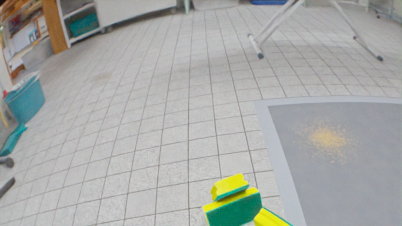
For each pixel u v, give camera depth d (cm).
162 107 118.2
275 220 71.7
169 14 230.0
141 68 147.5
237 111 111.1
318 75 126.2
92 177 98.1
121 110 121.7
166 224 83.8
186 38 170.5
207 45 157.4
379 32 178.9
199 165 95.7
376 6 243.8
